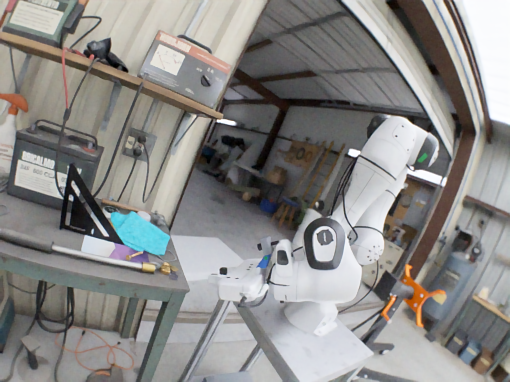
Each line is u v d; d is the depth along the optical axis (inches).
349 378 26.03
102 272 18.61
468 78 77.91
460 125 113.92
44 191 22.28
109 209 28.48
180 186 40.48
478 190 115.34
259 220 205.57
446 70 73.92
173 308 22.56
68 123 29.33
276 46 193.96
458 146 110.08
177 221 127.42
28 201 21.62
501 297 85.28
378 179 19.03
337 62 137.64
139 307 45.00
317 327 27.32
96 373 29.29
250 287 16.73
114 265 20.37
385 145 18.50
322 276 17.17
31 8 15.32
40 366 24.13
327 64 144.68
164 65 24.54
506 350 60.84
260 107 396.61
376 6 60.85
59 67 25.90
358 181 20.88
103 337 37.91
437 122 93.61
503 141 102.31
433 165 147.32
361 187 20.95
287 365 20.38
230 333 62.93
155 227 29.70
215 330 34.12
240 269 20.63
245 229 165.15
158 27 29.97
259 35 188.41
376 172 18.84
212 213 168.58
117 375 30.74
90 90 29.17
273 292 18.84
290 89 280.36
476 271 104.69
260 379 49.60
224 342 58.47
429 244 114.79
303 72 217.88
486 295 87.87
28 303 33.75
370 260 22.85
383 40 62.43
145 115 34.09
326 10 91.30
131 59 29.46
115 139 33.32
